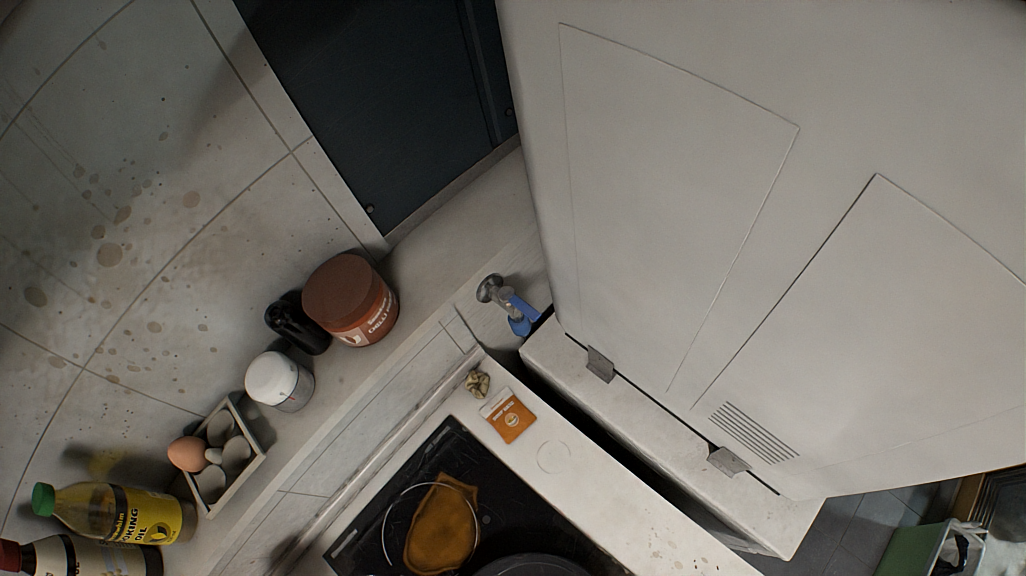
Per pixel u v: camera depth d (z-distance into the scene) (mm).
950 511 1347
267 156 313
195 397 378
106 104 165
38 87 105
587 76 218
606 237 345
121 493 283
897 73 119
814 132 161
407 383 540
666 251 304
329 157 374
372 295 420
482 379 635
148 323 290
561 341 692
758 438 450
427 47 378
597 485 582
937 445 249
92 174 183
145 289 273
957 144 120
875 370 243
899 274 182
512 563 518
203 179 273
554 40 211
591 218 338
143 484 353
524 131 307
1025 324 145
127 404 301
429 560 532
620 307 434
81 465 266
